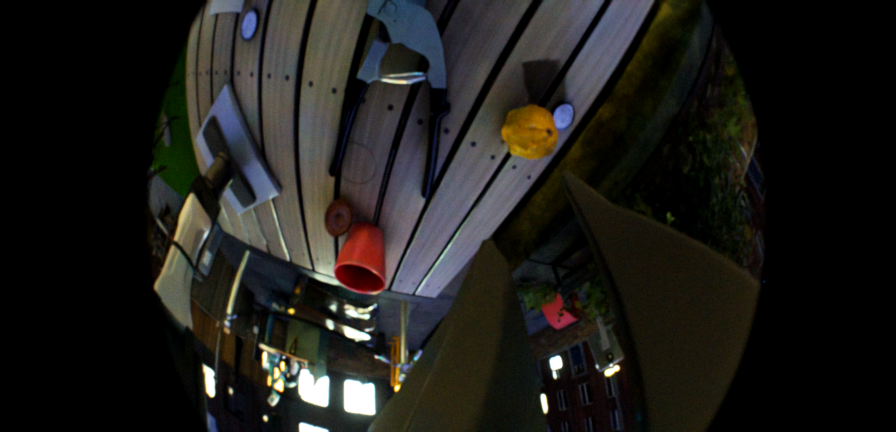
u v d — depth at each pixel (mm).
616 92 460
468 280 56
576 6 139
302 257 428
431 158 269
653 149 400
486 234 432
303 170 263
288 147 228
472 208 379
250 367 2266
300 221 340
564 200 649
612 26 144
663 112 303
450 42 183
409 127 252
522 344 55
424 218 376
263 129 192
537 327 5272
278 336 3429
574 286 637
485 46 188
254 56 113
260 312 900
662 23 192
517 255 786
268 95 163
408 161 288
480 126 262
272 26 101
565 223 607
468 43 185
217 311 1111
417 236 411
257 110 168
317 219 343
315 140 235
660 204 401
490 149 289
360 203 332
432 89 202
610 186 501
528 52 192
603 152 514
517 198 366
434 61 180
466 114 249
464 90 226
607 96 499
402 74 186
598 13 142
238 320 1731
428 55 175
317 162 260
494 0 148
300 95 184
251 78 131
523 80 219
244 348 2416
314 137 231
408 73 186
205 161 148
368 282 374
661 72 271
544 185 760
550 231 656
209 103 98
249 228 326
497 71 213
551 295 986
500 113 251
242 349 2348
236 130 157
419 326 3511
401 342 1093
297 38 131
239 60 99
